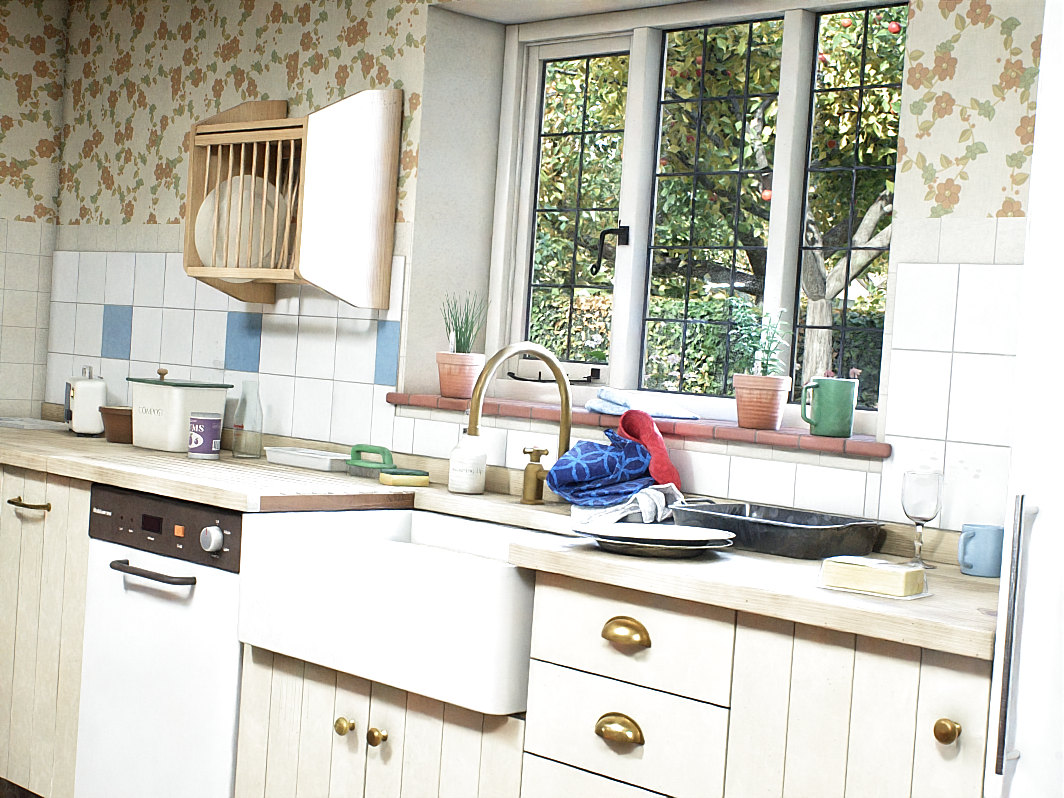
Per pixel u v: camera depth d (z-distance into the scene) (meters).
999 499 2.824
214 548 3.386
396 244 3.958
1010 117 2.834
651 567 2.562
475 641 2.807
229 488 3.365
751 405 3.196
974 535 2.730
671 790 2.563
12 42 4.946
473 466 3.575
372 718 3.068
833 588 2.449
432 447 3.841
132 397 4.294
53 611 3.887
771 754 2.432
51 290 5.083
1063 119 2.051
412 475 3.689
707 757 2.515
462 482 3.575
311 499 3.410
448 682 2.853
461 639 2.831
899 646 2.284
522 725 2.794
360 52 4.069
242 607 3.279
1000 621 2.096
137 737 3.606
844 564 2.449
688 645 2.546
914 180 2.963
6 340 4.999
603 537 2.729
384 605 2.975
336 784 3.138
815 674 2.380
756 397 3.190
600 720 2.653
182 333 4.576
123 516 3.660
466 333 3.815
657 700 2.587
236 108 4.155
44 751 3.900
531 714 2.779
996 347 2.835
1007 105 2.838
